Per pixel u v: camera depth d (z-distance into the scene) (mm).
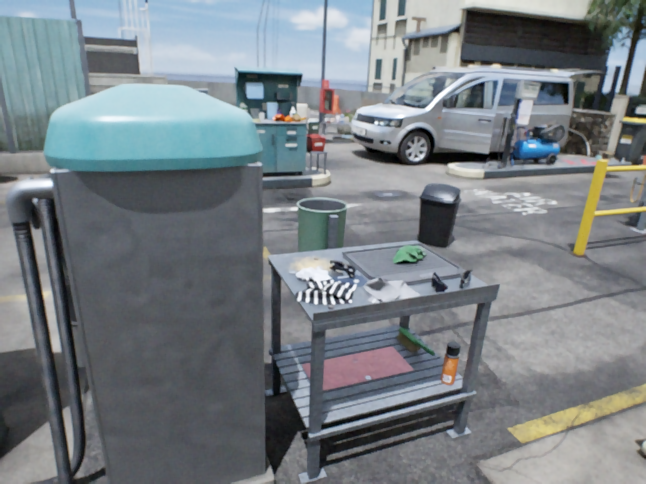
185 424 1492
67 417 2063
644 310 3344
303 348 2244
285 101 6594
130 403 1388
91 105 1123
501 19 16993
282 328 2890
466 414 2029
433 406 1906
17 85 6257
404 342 2300
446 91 8437
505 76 8861
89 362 1293
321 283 1754
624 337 2962
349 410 1830
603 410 2268
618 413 2252
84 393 2221
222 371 1472
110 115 1094
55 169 1102
